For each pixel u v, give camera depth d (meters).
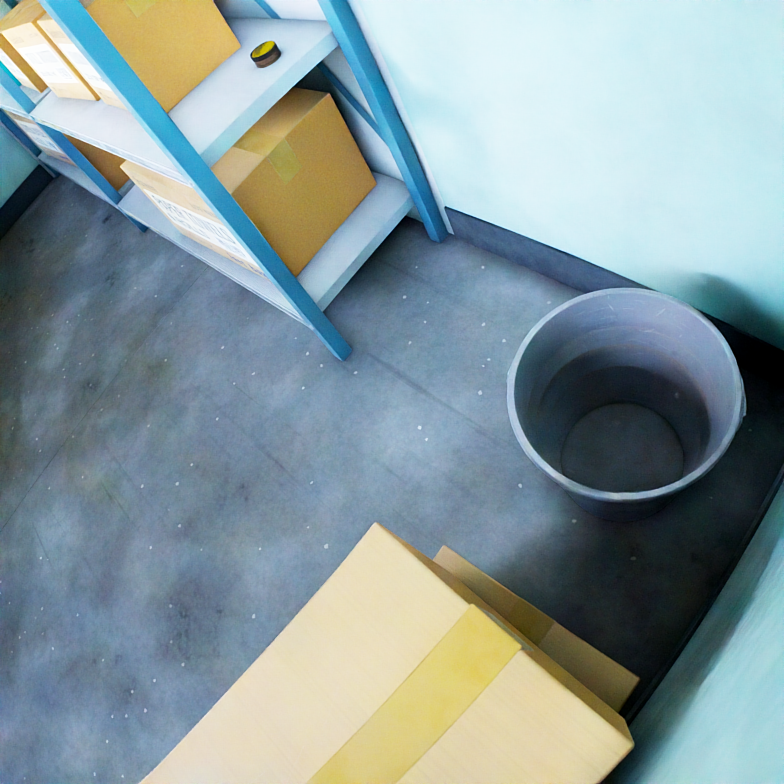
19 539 1.294
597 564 0.823
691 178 0.638
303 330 1.243
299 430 1.129
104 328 1.527
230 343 1.308
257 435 1.161
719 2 0.419
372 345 1.158
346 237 1.130
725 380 0.648
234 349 1.295
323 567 0.981
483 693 0.367
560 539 0.861
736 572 0.616
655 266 0.833
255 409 1.193
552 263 1.029
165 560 1.106
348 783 0.366
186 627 1.021
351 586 0.437
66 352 1.552
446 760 0.353
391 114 0.941
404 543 0.468
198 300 1.421
